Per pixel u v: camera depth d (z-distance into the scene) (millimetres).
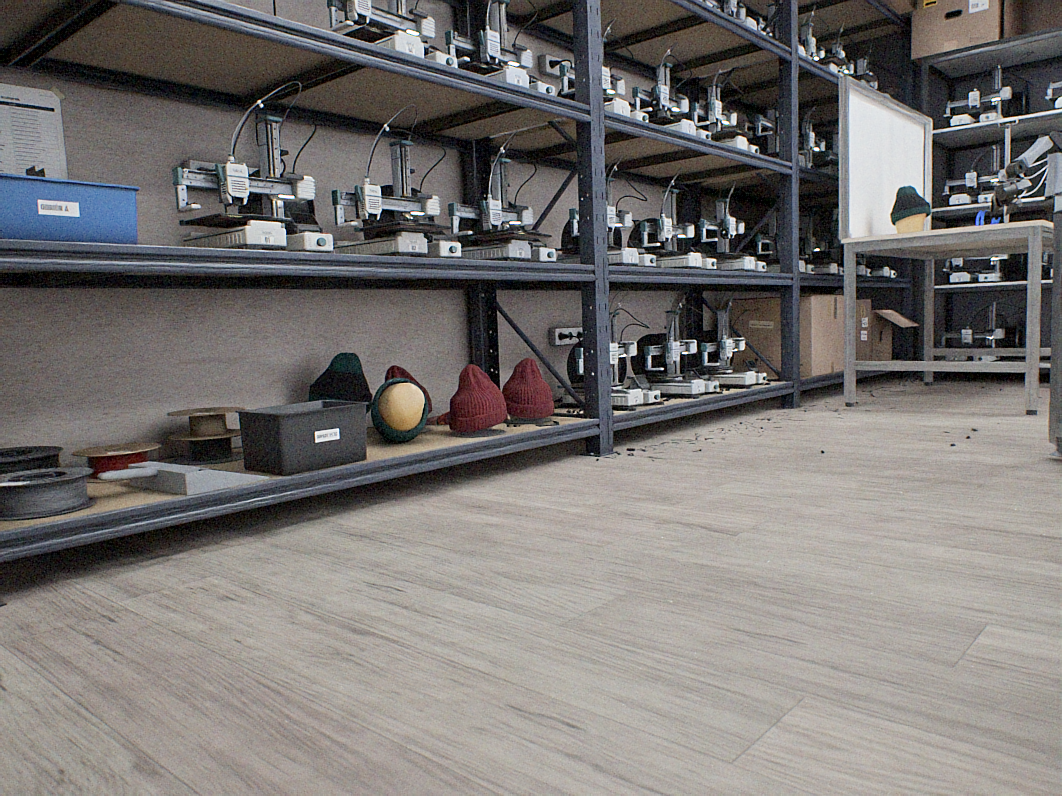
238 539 1854
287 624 1309
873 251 4057
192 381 2369
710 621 1256
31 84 2032
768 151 4285
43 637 1291
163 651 1216
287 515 2075
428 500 2191
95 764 902
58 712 1031
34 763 909
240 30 1758
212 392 2416
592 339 2773
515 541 1752
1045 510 1849
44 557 1762
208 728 975
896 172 4437
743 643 1167
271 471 1945
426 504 2143
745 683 1041
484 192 3138
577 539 1750
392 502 2182
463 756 891
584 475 2460
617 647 1170
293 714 1002
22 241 1461
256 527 1961
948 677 1037
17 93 2008
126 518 1623
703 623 1248
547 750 897
